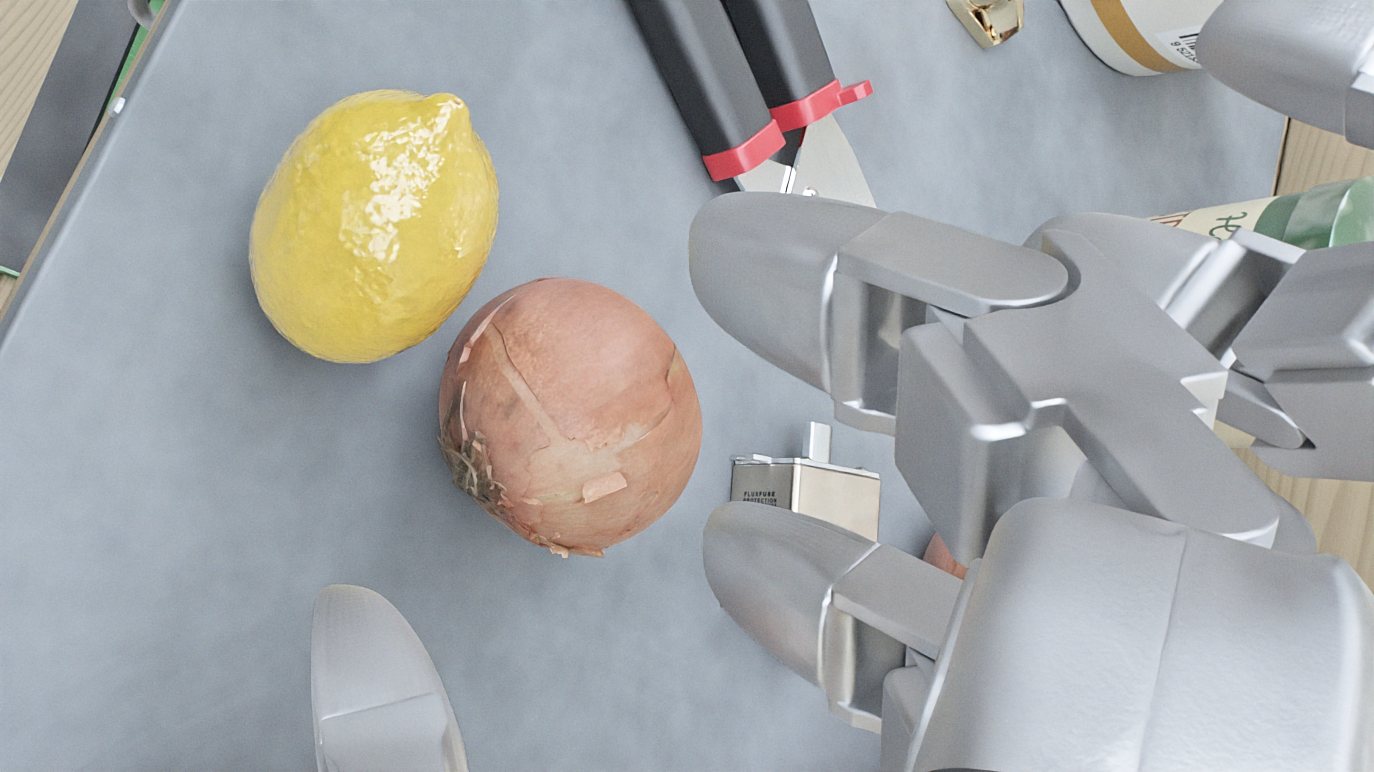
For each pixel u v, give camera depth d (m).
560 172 0.435
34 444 0.330
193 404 0.355
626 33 0.455
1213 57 0.247
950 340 0.163
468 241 0.326
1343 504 0.629
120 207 0.346
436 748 0.151
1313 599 0.115
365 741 0.153
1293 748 0.104
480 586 0.407
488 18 0.421
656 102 0.462
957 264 0.170
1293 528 0.129
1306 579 0.116
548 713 0.419
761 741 0.474
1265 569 0.117
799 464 0.452
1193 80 0.688
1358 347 0.183
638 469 0.352
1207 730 0.106
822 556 0.216
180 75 0.358
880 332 0.183
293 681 0.368
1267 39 0.237
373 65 0.395
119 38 1.015
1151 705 0.109
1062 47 0.616
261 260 0.337
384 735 0.154
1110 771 0.105
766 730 0.476
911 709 0.191
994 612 0.120
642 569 0.446
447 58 0.411
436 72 0.408
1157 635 0.114
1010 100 0.589
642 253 0.454
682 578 0.456
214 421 0.358
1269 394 0.205
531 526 0.364
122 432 0.343
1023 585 0.121
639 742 0.441
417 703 0.157
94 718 0.335
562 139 0.436
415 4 0.405
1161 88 0.668
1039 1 0.607
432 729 0.154
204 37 0.363
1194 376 0.146
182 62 0.359
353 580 0.381
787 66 0.476
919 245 0.175
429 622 0.395
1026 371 0.150
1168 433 0.138
